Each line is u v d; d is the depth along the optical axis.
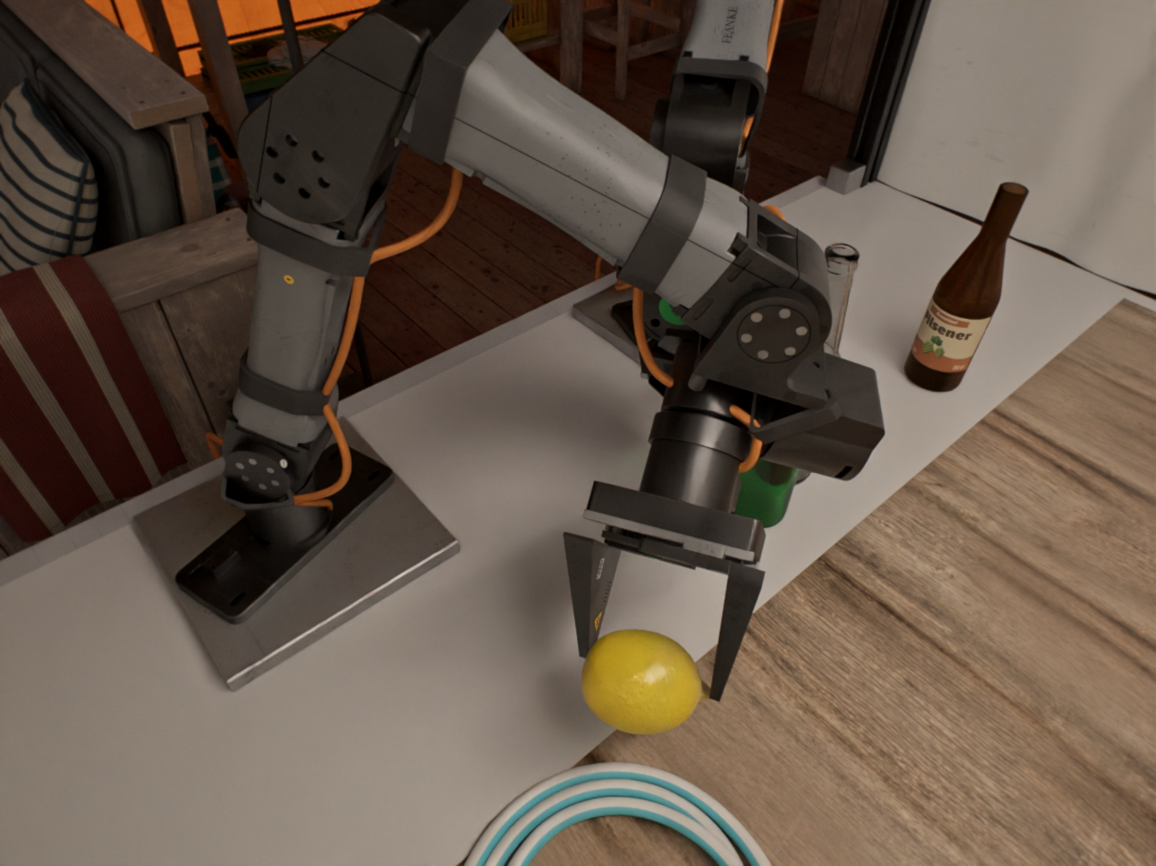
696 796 0.524
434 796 0.532
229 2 3.014
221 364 1.435
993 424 0.807
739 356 0.417
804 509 0.721
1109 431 0.802
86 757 0.547
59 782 0.535
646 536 0.484
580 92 3.460
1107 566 0.679
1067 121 0.969
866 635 0.626
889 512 0.719
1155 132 0.901
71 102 1.420
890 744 0.563
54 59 1.553
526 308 2.285
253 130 0.369
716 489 0.452
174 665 0.599
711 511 0.437
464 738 0.561
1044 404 0.831
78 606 0.635
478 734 0.564
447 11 0.361
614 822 0.521
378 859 0.503
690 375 0.465
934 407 0.825
